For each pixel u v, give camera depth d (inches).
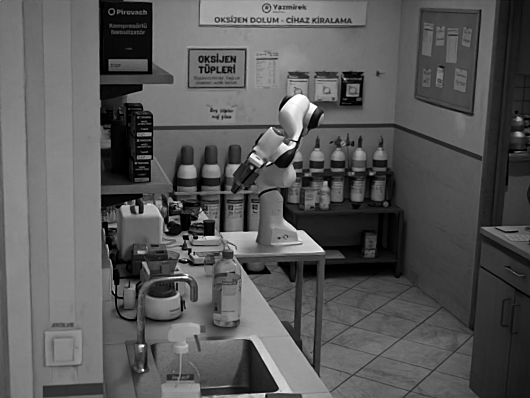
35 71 73.16
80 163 75.38
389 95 248.09
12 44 71.91
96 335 78.96
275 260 158.57
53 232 76.34
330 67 243.82
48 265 76.94
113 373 95.95
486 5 195.17
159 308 111.01
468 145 205.27
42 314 77.79
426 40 225.97
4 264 76.31
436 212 223.45
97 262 77.51
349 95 243.53
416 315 214.79
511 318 147.98
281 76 242.32
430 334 202.67
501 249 153.30
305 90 241.46
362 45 243.80
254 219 243.18
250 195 242.49
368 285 236.97
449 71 213.24
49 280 77.22
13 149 73.77
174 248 144.02
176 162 243.19
